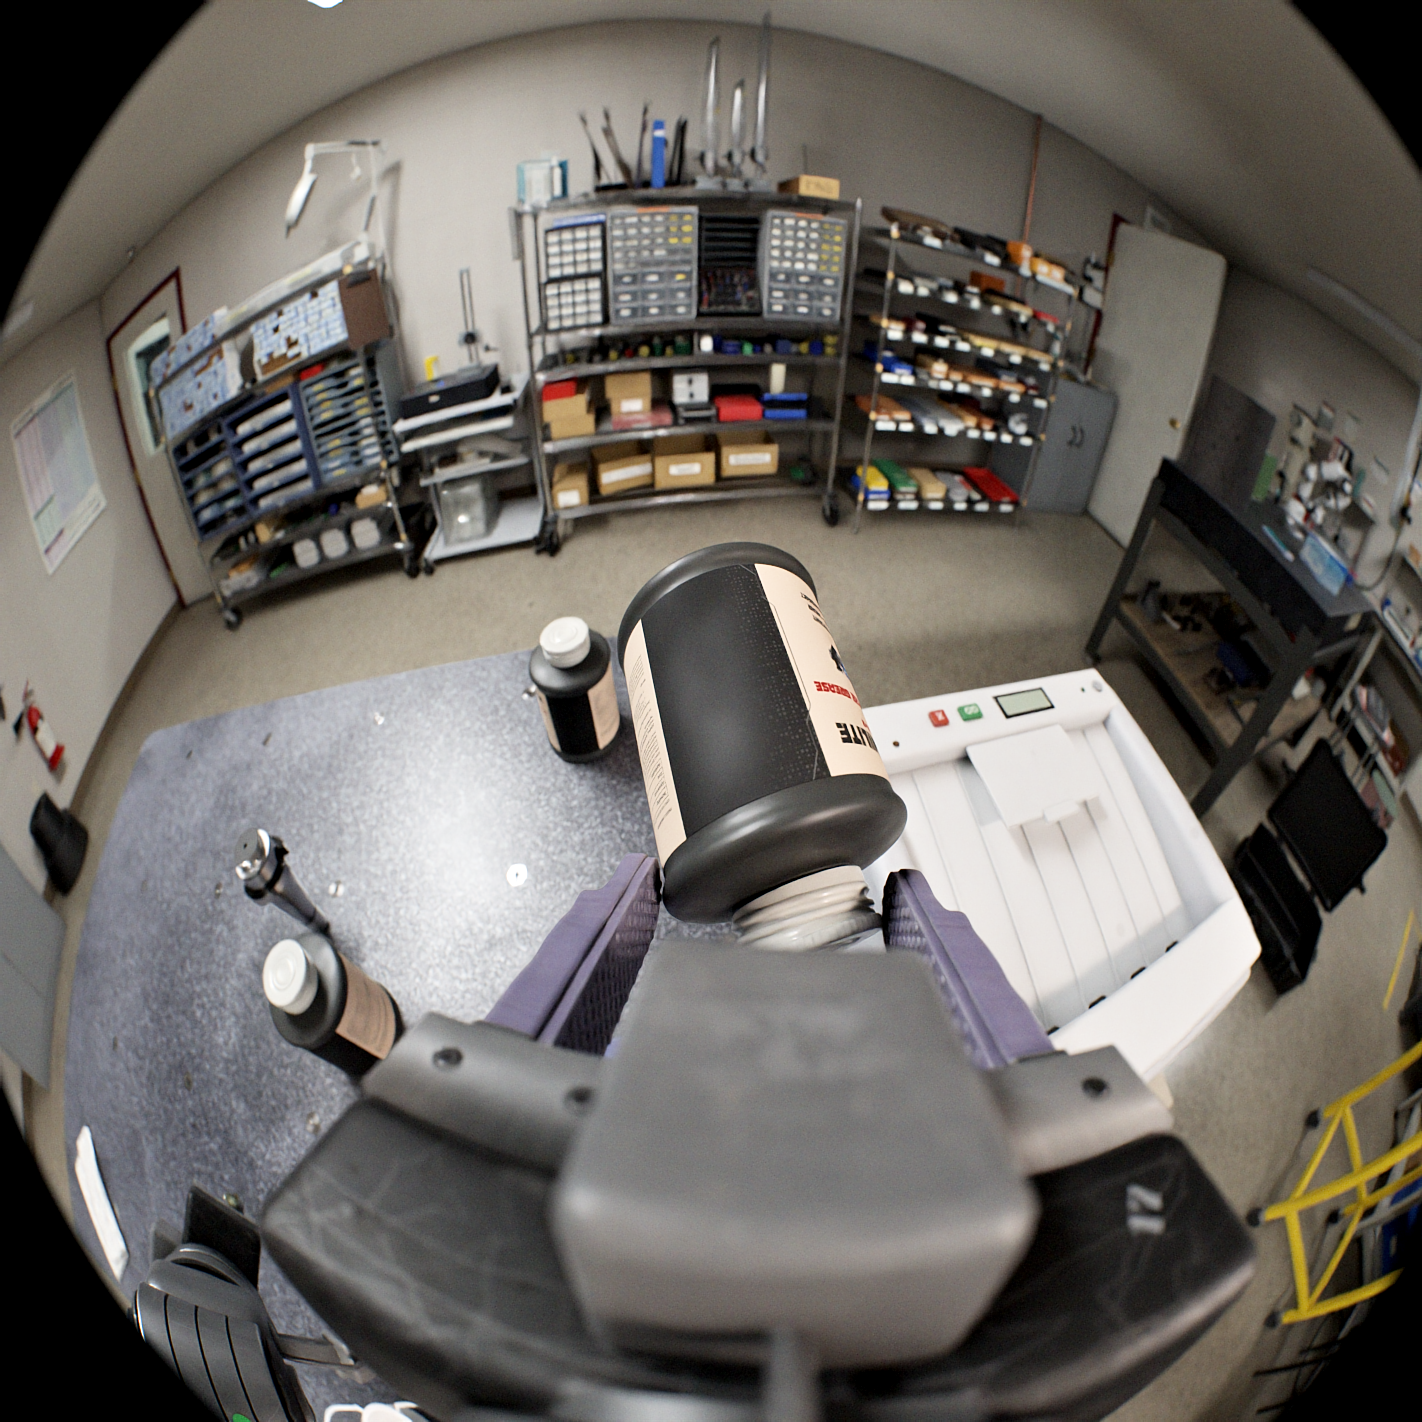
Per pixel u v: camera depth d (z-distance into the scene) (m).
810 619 0.184
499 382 2.140
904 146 1.913
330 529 2.038
